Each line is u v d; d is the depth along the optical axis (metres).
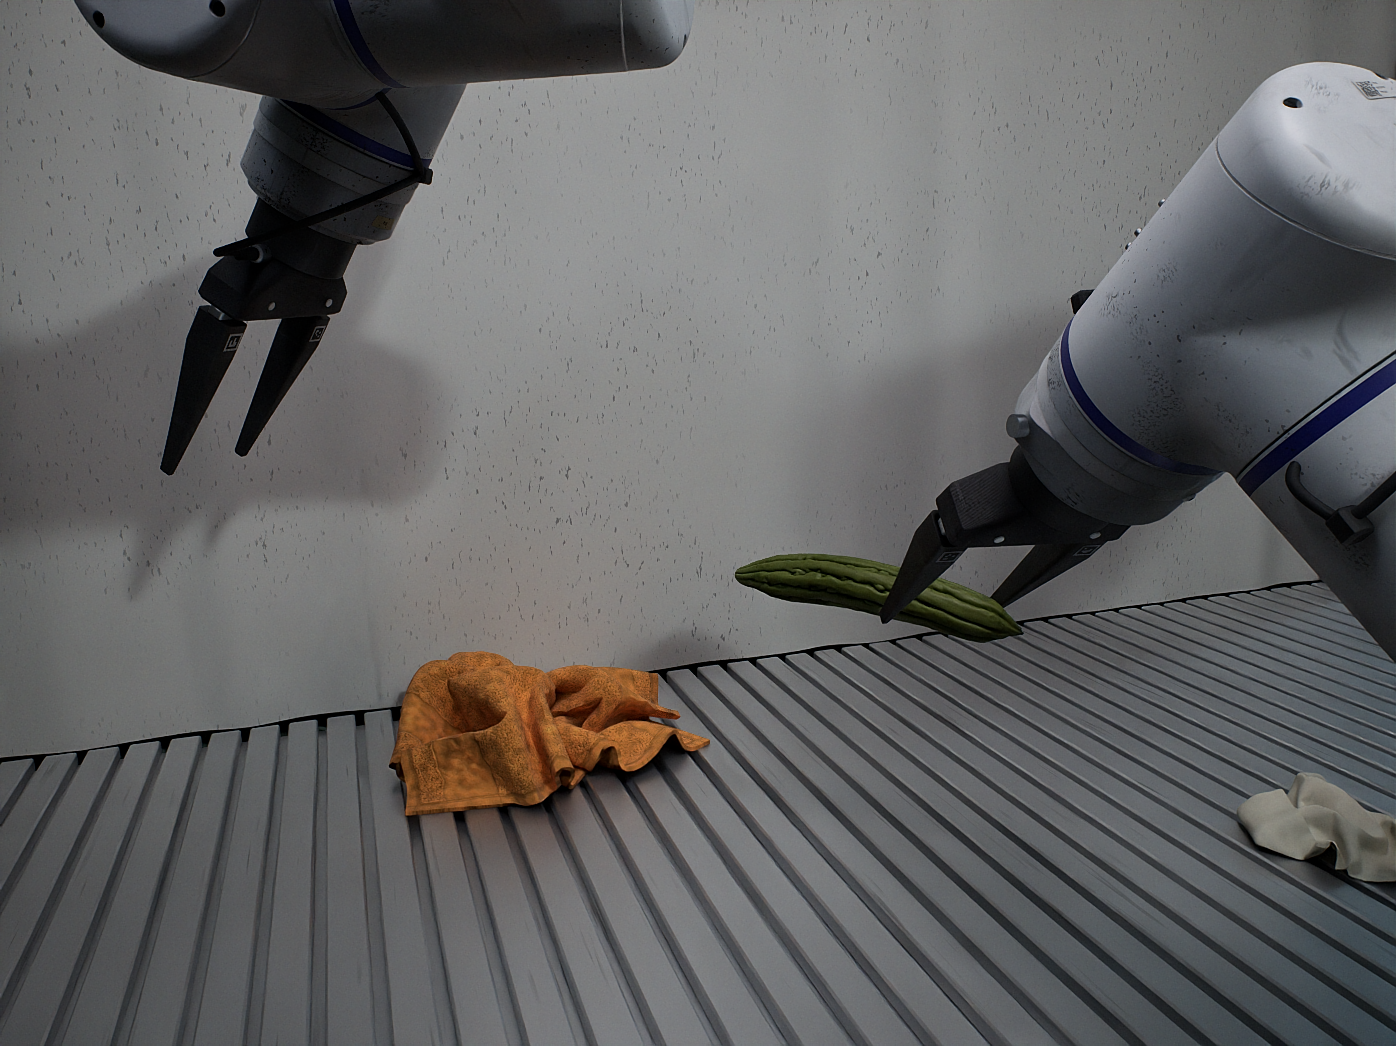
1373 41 1.232
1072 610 1.252
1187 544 1.289
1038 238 1.141
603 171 0.981
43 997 0.596
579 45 0.460
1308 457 0.395
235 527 0.936
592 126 0.970
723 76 1.002
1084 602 1.254
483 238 0.961
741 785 0.834
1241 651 1.110
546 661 1.055
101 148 0.854
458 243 0.956
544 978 0.602
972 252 1.116
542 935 0.664
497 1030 0.560
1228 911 0.656
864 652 1.134
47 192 0.845
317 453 0.952
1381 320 0.379
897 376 1.115
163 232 0.877
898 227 1.083
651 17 0.447
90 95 0.845
